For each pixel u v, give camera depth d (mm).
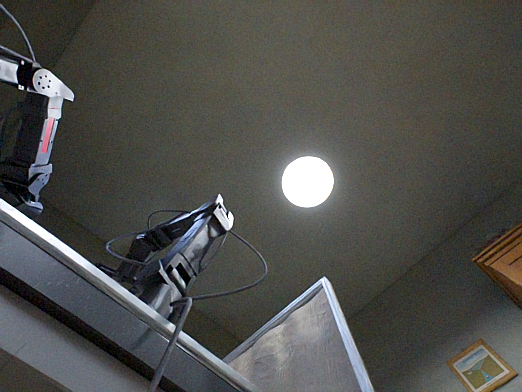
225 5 1882
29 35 1673
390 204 2313
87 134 2121
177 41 1942
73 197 2266
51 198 2266
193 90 2037
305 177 1605
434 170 2233
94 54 1962
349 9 1897
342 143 2162
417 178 2250
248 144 2156
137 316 240
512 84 2052
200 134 2130
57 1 1660
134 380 208
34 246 216
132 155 2171
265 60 1984
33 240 237
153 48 1954
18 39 1638
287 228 2365
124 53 1961
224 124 2110
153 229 712
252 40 1945
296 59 1984
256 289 2540
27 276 197
